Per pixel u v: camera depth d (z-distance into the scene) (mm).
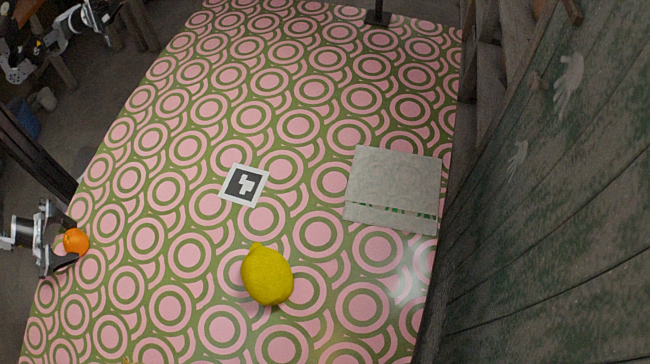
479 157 961
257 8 887
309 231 607
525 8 903
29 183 1532
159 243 595
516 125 667
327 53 795
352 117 711
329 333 532
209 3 913
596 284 290
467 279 793
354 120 708
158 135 700
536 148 542
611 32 307
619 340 221
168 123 713
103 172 662
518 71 692
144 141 694
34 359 471
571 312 323
